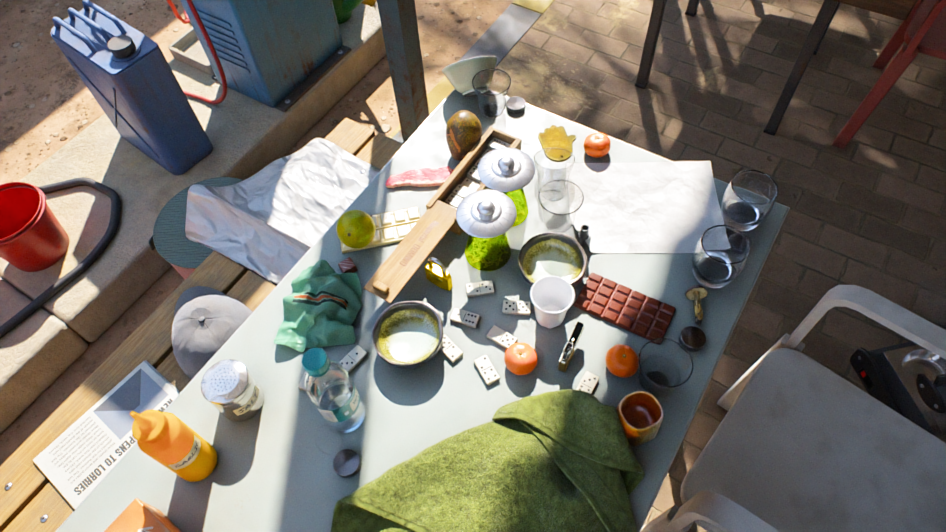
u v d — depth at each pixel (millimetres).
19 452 1347
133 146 2238
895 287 1945
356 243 1163
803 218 2101
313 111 2401
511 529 917
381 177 1306
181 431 892
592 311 1104
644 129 2354
